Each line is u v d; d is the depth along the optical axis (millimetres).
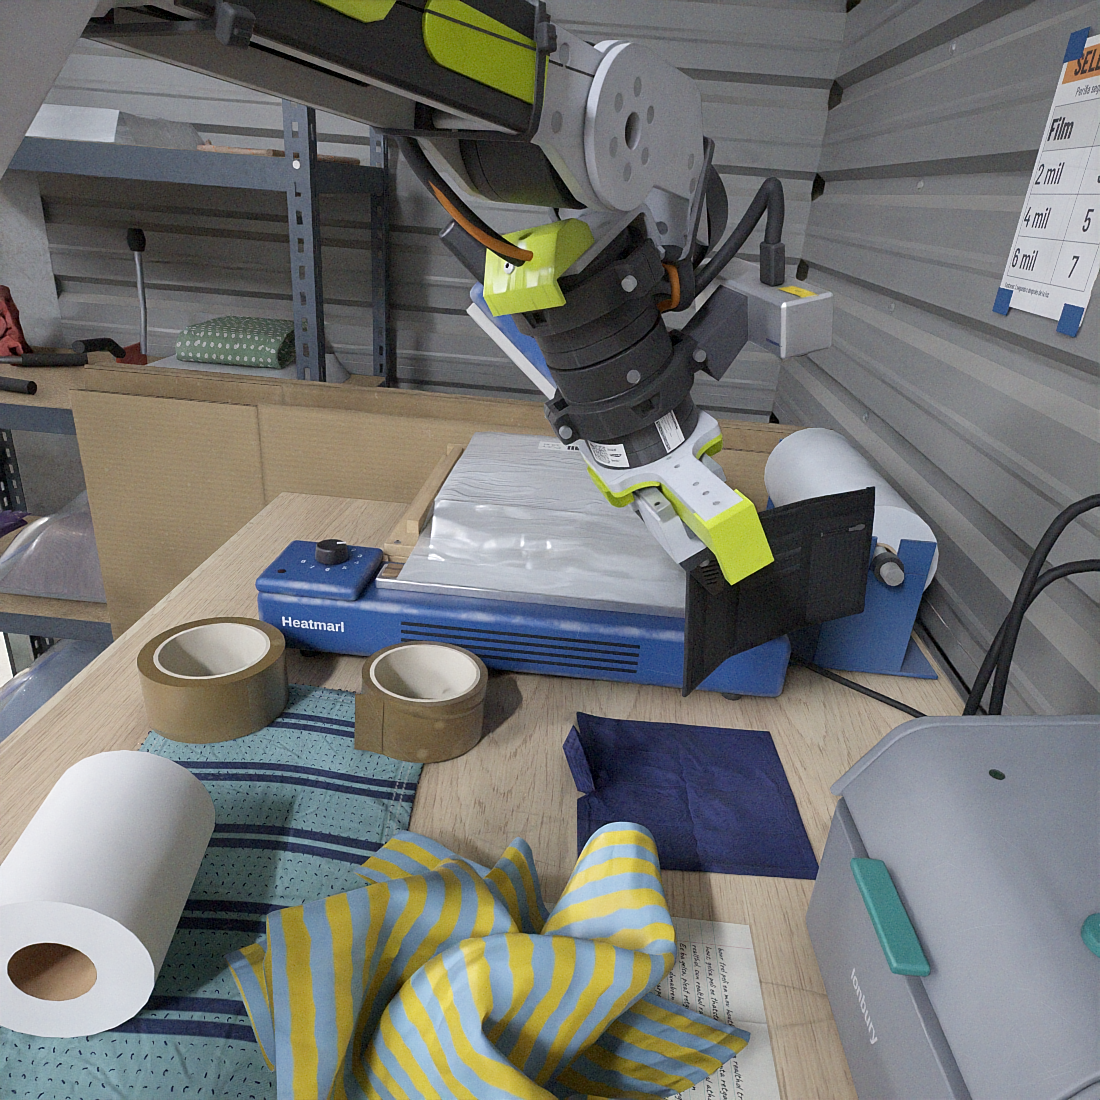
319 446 1079
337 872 493
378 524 994
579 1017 340
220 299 1728
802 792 596
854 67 1350
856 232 1251
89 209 1674
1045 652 641
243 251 1667
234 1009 409
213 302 1732
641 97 295
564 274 333
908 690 735
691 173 343
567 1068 354
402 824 533
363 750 599
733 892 505
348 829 525
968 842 355
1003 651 440
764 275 371
